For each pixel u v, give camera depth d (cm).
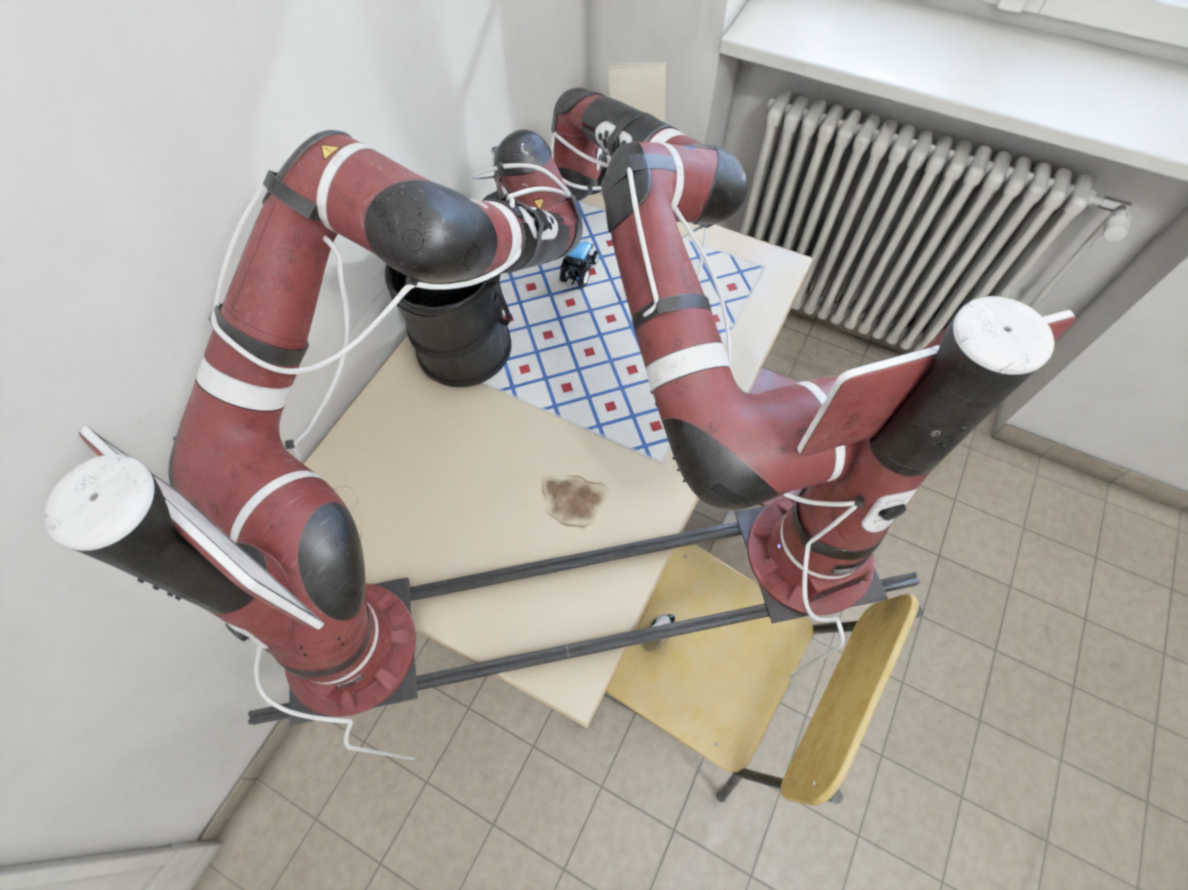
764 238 206.4
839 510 87.4
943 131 160.8
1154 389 167.3
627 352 134.8
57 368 79.7
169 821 140.7
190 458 79.1
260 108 90.0
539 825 160.2
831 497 88.6
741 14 151.3
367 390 132.2
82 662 101.7
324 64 96.5
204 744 140.7
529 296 142.6
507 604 110.8
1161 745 164.8
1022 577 185.9
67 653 98.4
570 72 163.9
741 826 159.0
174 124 80.3
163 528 54.3
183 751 134.9
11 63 63.6
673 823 159.7
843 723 100.1
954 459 204.1
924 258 175.0
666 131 102.0
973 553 189.6
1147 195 150.7
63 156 70.9
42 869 109.0
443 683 103.3
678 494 119.5
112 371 86.3
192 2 76.3
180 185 84.2
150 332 88.9
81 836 117.8
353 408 130.3
